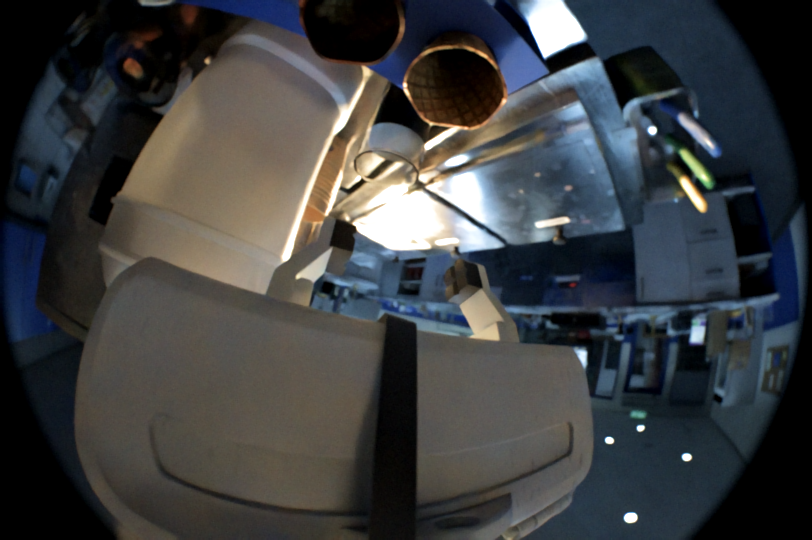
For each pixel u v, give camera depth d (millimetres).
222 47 134
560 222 431
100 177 221
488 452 57
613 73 191
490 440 58
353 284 2571
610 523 532
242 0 78
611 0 308
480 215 498
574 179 302
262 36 136
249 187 150
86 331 189
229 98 130
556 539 609
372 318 5270
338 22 106
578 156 256
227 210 138
